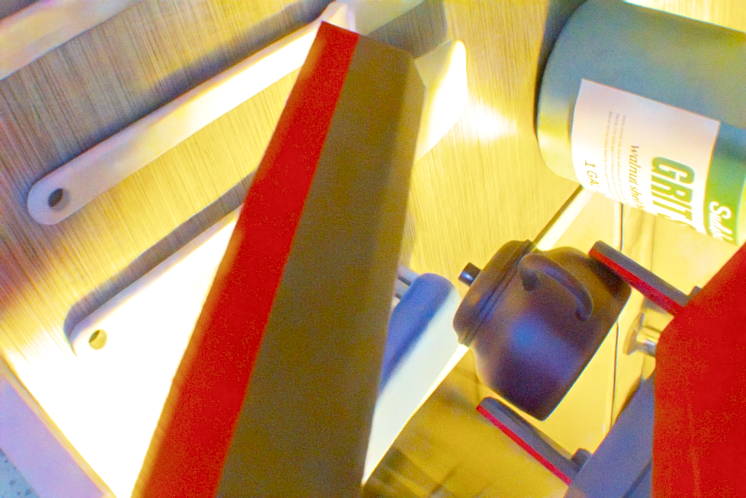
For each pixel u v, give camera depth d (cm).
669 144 50.3
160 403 39.1
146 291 34.8
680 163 50.3
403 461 123.7
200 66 33.7
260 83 35.4
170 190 34.9
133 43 30.7
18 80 27.5
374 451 46.0
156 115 32.0
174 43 32.2
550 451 37.3
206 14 32.8
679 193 51.8
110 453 37.6
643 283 37.4
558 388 37.5
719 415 6.4
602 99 52.5
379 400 44.5
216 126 35.6
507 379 38.7
